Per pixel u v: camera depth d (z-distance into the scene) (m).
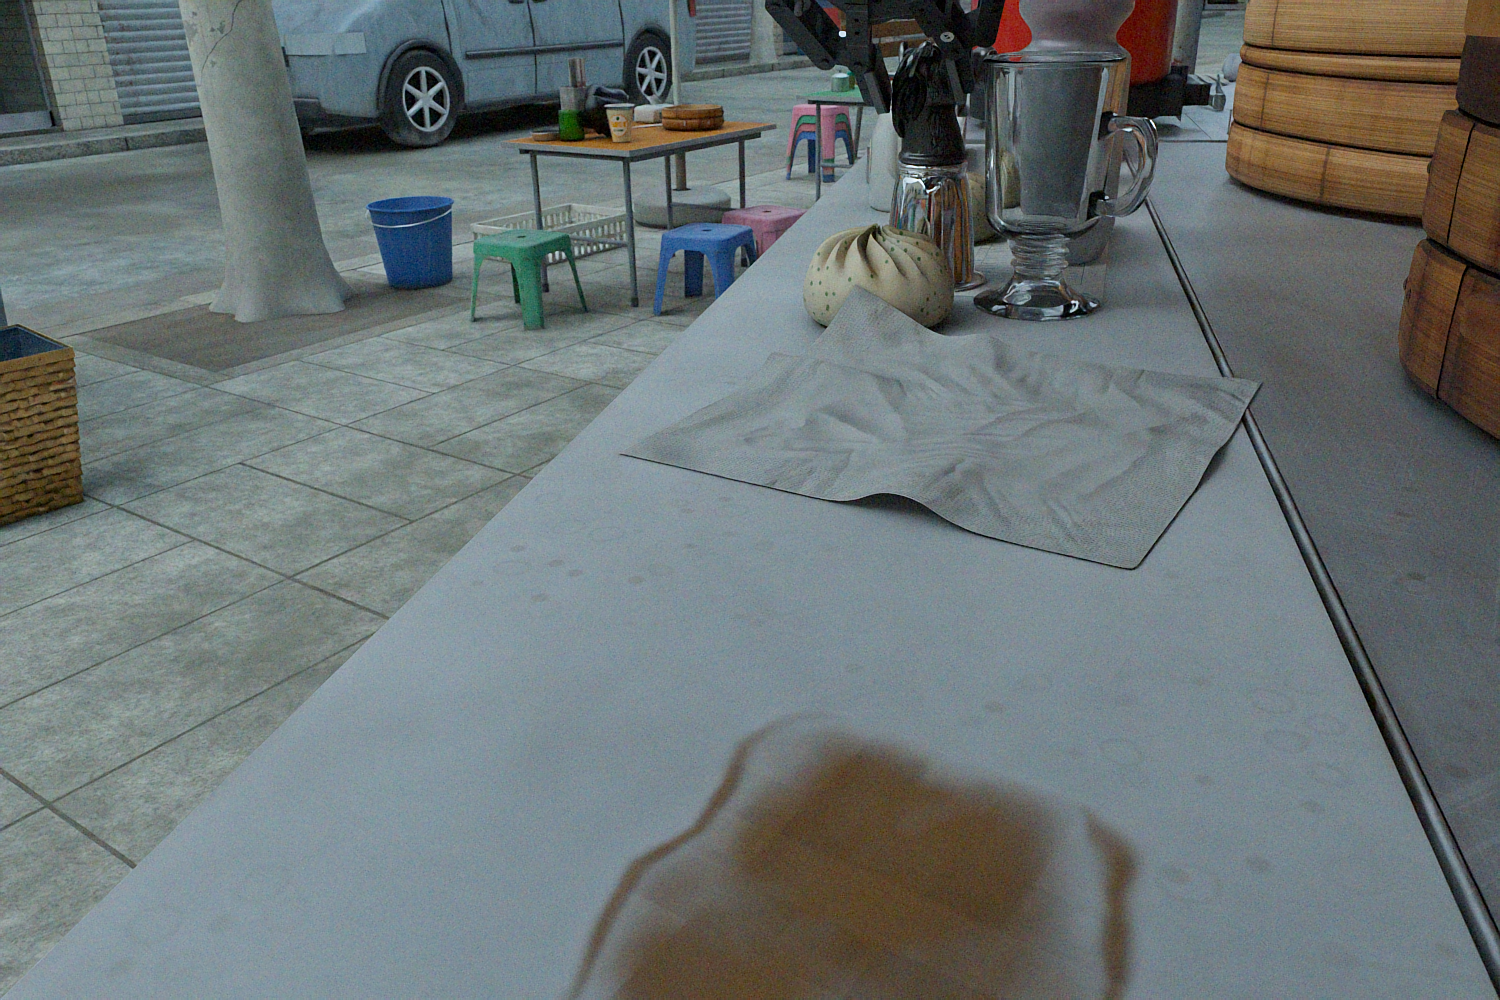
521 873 0.256
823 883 0.250
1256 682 0.318
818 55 0.668
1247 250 0.806
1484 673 0.316
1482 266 0.457
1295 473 0.445
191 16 3.454
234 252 3.777
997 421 0.504
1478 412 0.457
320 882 0.255
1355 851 0.256
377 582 2.061
